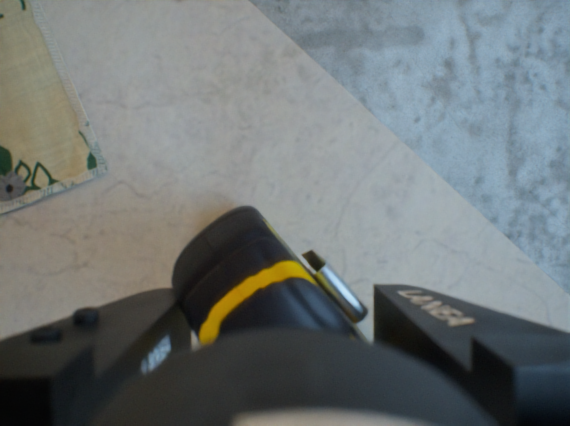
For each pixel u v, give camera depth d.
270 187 0.182
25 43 0.172
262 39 0.180
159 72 0.177
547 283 0.192
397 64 0.916
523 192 0.946
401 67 0.917
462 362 0.072
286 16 0.897
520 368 0.055
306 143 0.183
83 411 0.063
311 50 0.903
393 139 0.185
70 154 0.175
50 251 0.177
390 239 0.187
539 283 0.192
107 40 0.176
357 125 0.184
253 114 0.181
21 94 0.173
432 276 0.189
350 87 0.912
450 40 0.922
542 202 0.950
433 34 0.919
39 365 0.058
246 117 0.181
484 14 0.925
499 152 0.939
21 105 0.173
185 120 0.179
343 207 0.185
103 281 0.179
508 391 0.057
